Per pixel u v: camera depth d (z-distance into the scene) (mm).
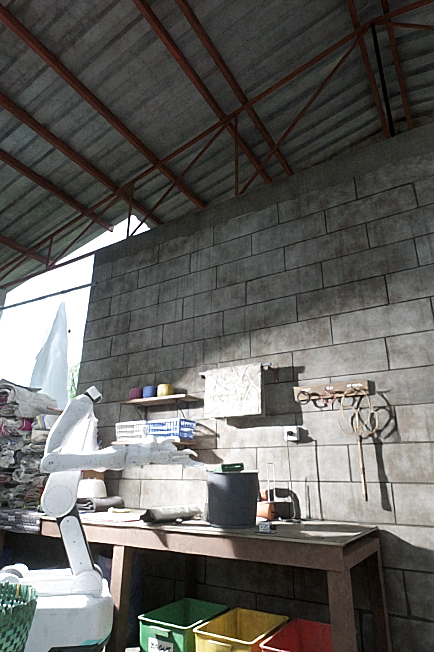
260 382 2713
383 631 2059
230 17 3354
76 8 3127
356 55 3809
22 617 1337
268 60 3728
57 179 4519
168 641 1954
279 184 3349
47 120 3915
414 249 2602
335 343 2685
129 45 3420
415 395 2341
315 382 2676
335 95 4161
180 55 3499
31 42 3205
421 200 2677
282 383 2797
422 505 2162
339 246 2889
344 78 3996
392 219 2743
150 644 1996
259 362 2941
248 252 3305
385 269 2662
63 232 5311
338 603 1606
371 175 2927
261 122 4260
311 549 1712
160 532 2115
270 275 3124
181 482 2978
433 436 2232
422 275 2526
